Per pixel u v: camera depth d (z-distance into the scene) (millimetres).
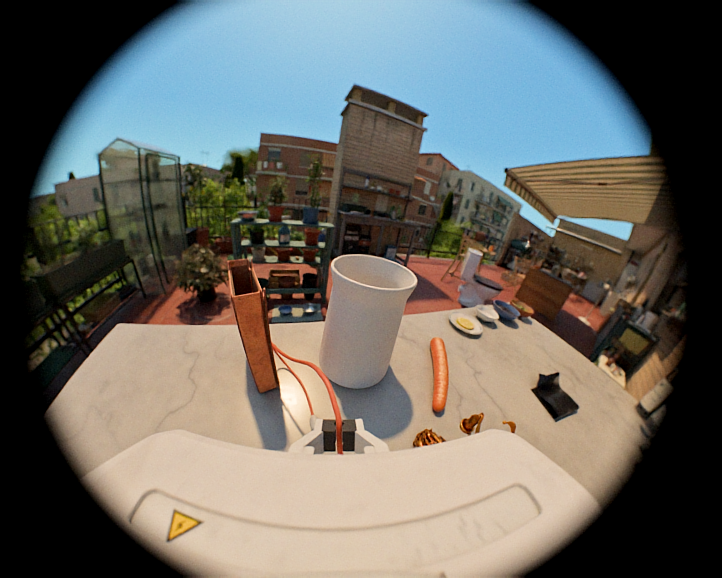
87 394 119
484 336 480
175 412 174
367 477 54
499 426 230
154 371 212
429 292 2548
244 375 269
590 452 140
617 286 3669
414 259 4070
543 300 2425
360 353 255
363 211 2663
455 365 366
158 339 270
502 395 291
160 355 242
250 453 60
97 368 159
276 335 372
